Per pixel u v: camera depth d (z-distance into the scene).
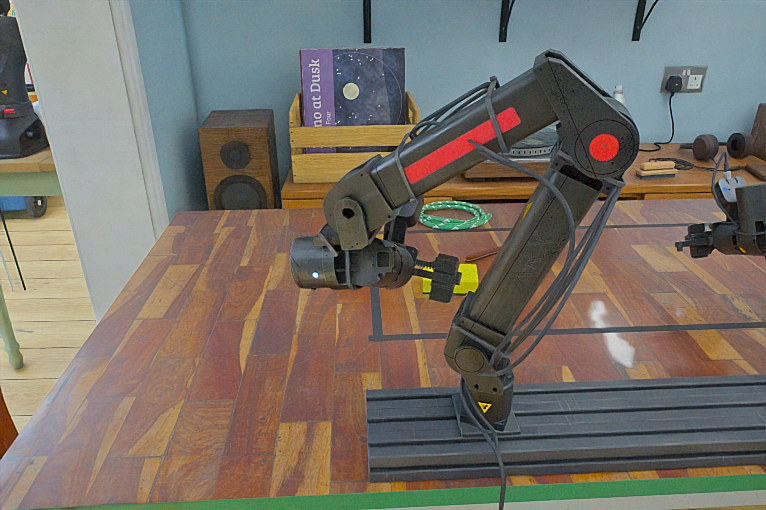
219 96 1.931
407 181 0.572
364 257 0.638
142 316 0.994
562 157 0.526
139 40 1.458
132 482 0.669
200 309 1.014
